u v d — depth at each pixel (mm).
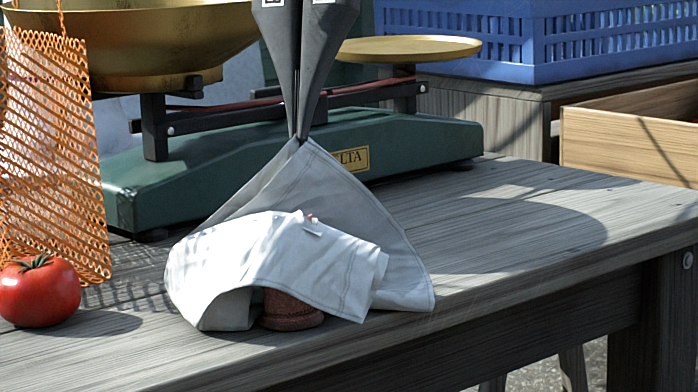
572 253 1155
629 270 1304
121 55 1157
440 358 1142
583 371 2153
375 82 1379
